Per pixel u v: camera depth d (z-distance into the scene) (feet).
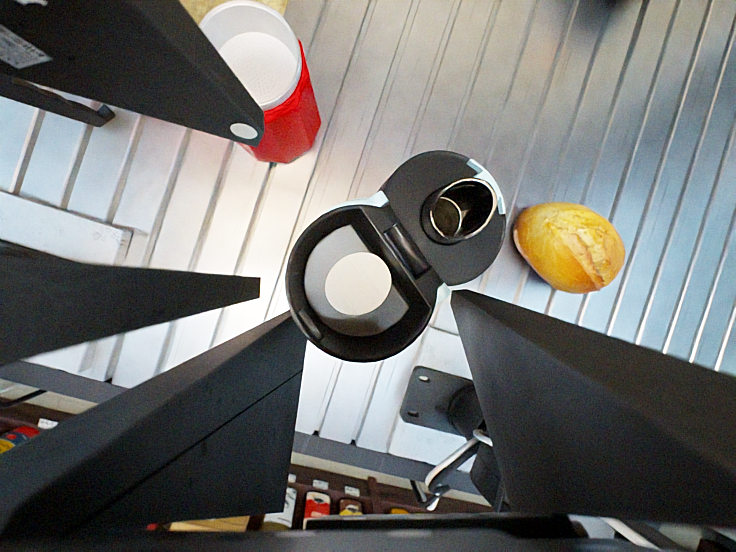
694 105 1.276
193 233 1.047
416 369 1.085
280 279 1.128
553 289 1.247
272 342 0.282
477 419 0.940
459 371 1.135
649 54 1.239
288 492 3.248
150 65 0.176
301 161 1.082
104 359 1.027
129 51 0.165
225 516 0.182
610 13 1.210
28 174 0.975
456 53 1.136
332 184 1.099
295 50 0.769
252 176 1.063
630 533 0.448
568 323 0.187
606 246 0.959
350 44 1.086
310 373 1.118
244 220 1.066
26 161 0.988
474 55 1.145
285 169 1.076
